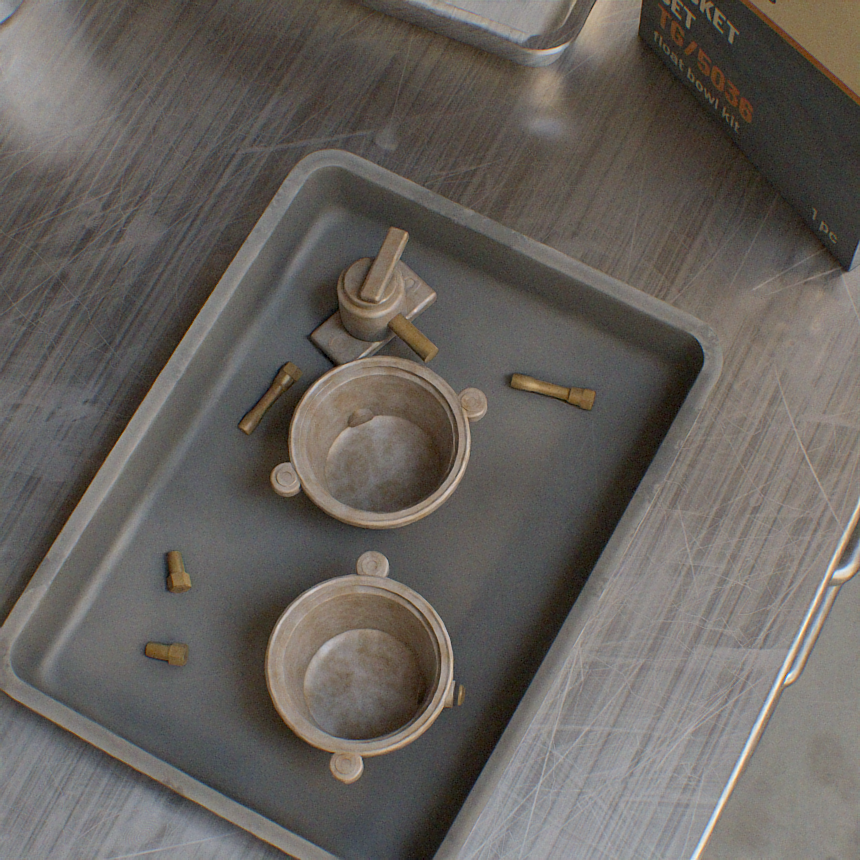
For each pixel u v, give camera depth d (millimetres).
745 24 851
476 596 855
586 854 821
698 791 829
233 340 890
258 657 847
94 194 928
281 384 882
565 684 845
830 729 1751
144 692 843
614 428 880
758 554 864
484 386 888
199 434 882
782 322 901
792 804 1728
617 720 840
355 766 791
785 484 874
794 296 905
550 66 948
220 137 937
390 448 874
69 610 850
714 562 863
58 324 906
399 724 832
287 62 951
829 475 875
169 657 840
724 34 874
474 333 897
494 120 938
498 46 933
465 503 869
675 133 935
